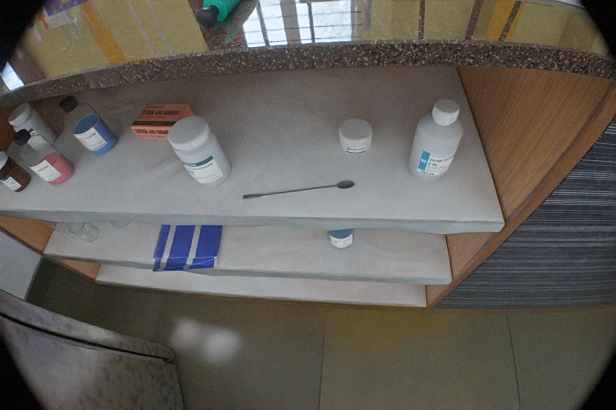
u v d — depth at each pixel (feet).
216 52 0.706
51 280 3.732
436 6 0.721
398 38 0.647
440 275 2.156
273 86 2.147
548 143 1.047
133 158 1.908
